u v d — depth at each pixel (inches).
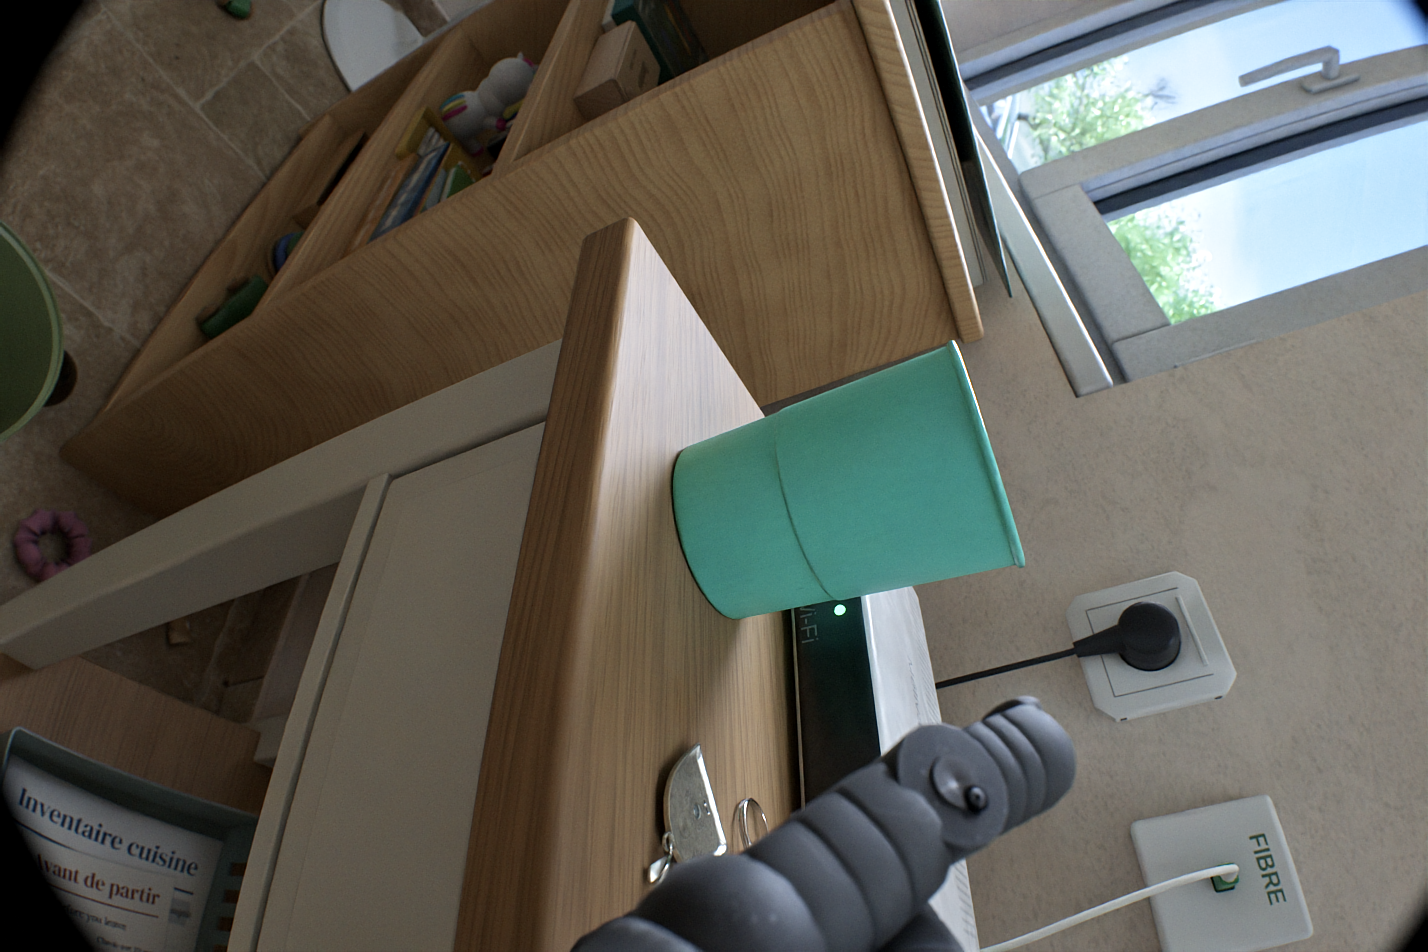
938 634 19.33
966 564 8.18
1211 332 25.04
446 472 10.93
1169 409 20.13
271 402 25.46
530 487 9.59
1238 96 32.67
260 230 37.64
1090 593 17.81
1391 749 13.15
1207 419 19.42
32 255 19.44
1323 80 29.12
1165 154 31.51
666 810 6.48
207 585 14.61
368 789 7.69
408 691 8.32
